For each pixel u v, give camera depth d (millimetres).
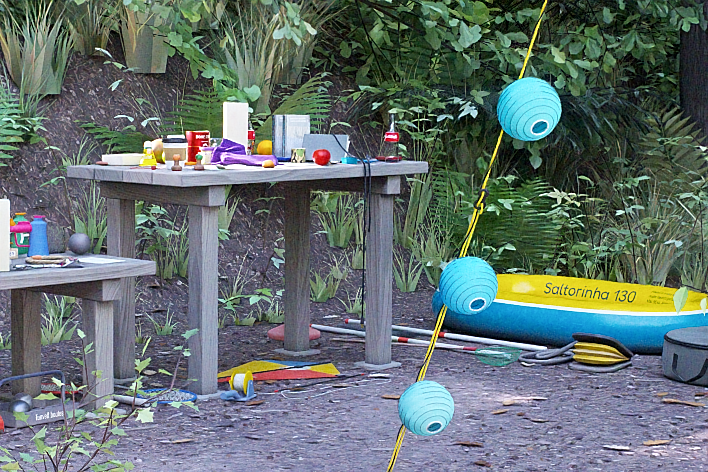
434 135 8786
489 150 9600
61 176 7520
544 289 7689
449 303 2590
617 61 11076
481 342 7058
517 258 8811
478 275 2572
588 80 11162
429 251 8841
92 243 7601
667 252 9175
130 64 8580
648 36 11274
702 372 6106
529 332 7017
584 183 9485
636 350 6825
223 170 5885
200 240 5828
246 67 8799
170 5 8544
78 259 5433
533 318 6988
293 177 6033
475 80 9607
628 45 9318
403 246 8905
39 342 5830
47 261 5469
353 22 9683
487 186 8802
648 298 7352
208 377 5884
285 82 9116
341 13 10459
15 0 8473
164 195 5935
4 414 5363
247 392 5822
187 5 8386
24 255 5753
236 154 6166
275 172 5969
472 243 8855
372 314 6502
